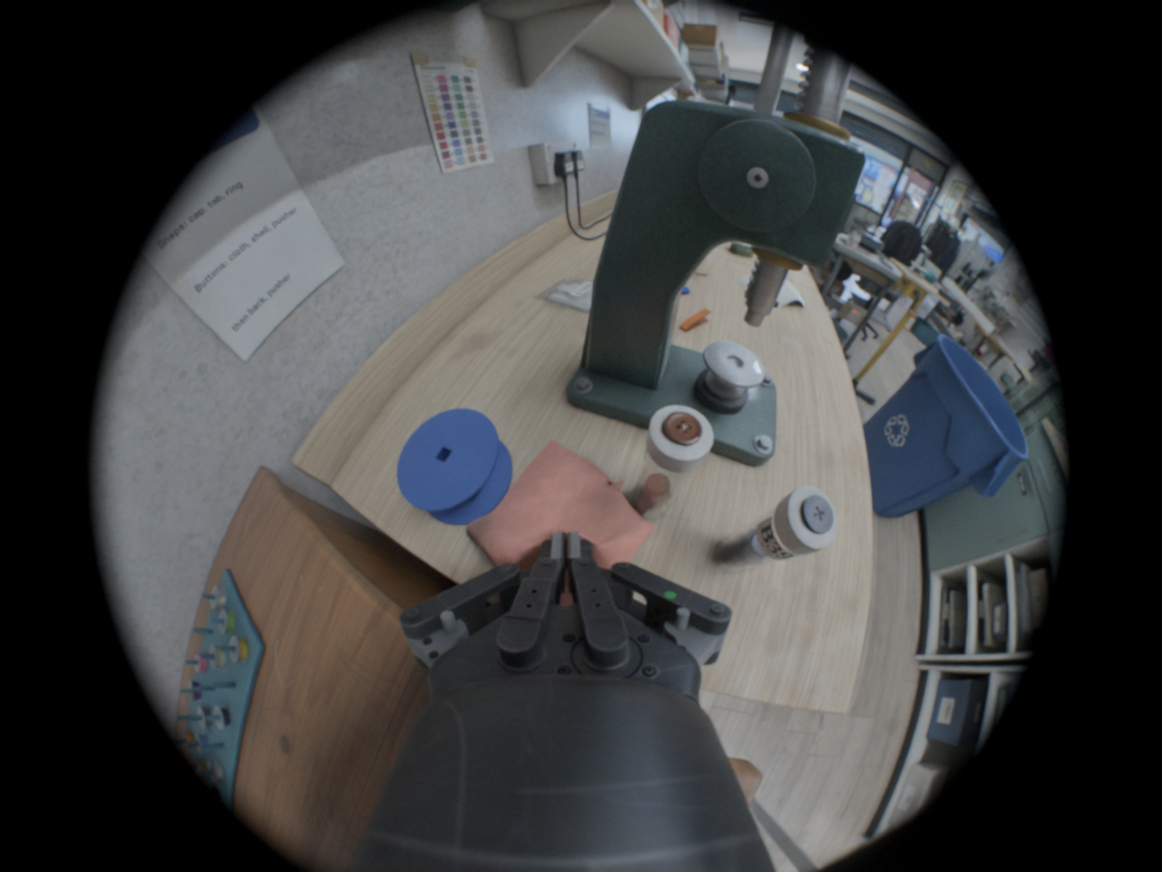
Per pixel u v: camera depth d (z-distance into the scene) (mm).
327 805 55
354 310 235
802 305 372
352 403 266
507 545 185
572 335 340
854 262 944
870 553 182
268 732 71
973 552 472
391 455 277
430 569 347
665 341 207
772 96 55
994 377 1240
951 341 497
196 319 82
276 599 120
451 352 349
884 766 379
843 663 144
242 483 167
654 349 217
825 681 141
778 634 169
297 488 235
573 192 495
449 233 298
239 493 164
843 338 1237
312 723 83
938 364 487
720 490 230
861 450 233
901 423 714
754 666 160
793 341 321
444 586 296
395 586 189
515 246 409
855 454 232
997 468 316
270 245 113
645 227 132
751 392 254
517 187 352
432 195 238
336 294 205
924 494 661
